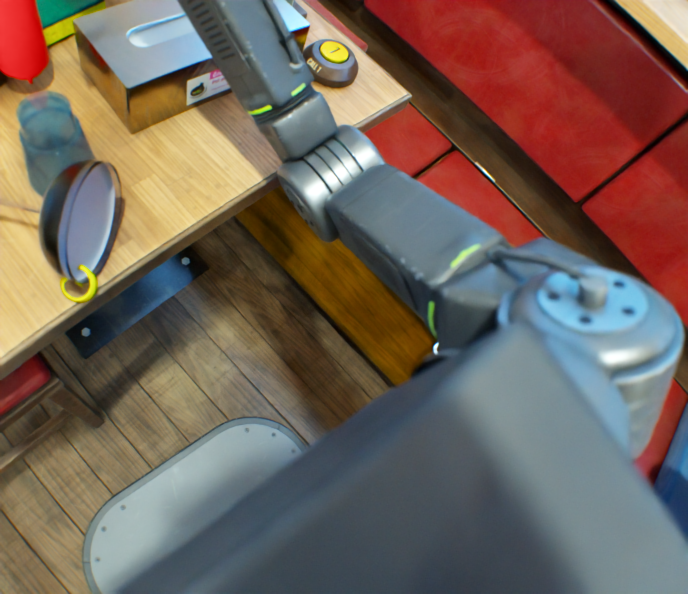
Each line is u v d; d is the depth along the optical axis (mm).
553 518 140
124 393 1036
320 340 1232
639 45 705
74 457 951
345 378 1212
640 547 145
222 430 839
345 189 411
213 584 108
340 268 1014
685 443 865
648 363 206
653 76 718
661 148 781
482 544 131
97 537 707
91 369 1033
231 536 144
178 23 502
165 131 514
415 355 1017
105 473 959
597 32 738
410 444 136
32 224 429
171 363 1095
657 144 787
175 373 1089
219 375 1119
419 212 351
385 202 372
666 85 712
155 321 1121
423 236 334
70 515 905
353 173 438
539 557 134
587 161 899
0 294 395
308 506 122
